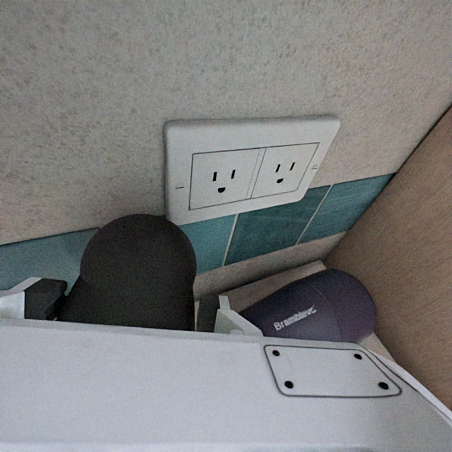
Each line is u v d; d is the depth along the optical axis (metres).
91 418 0.050
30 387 0.054
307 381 0.070
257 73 0.125
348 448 0.054
